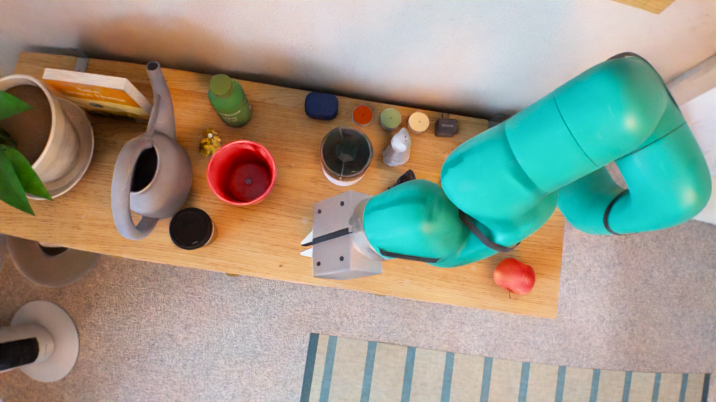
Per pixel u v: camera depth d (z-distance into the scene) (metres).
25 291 1.576
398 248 0.530
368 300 1.660
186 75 0.910
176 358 1.586
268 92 0.917
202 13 0.724
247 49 0.828
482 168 0.449
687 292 1.748
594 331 1.700
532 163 0.426
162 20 0.761
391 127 0.911
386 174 0.910
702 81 0.649
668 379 1.688
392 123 0.913
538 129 0.420
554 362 1.674
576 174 0.426
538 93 0.834
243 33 0.771
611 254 1.747
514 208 0.463
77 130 0.874
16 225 0.845
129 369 1.569
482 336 1.670
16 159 0.632
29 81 0.743
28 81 0.744
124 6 0.725
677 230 1.781
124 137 0.885
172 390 1.570
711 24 0.535
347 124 0.919
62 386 1.539
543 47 0.681
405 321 1.658
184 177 0.833
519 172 0.434
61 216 0.855
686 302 1.742
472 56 0.739
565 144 0.408
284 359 1.611
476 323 1.675
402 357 1.635
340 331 1.638
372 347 1.633
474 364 1.649
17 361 1.281
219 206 0.879
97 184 0.868
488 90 0.852
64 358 1.530
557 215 0.922
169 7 0.716
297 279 0.869
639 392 1.673
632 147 0.401
